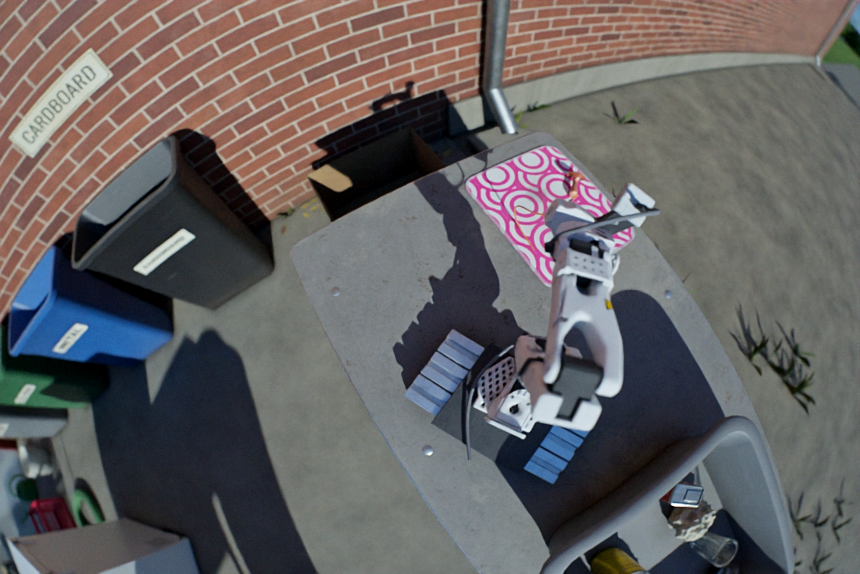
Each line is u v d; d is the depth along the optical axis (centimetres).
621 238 56.8
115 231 63.7
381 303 55.3
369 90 110.4
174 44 52.8
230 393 123.8
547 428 43.5
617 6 105.9
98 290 87.4
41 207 56.4
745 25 134.6
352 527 106.3
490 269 56.3
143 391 124.4
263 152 110.4
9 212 44.9
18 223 50.8
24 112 29.8
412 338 53.4
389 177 146.0
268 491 110.9
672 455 40.5
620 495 40.0
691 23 127.3
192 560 95.3
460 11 90.6
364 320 54.6
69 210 67.7
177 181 68.7
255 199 129.5
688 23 127.0
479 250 57.4
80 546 53.2
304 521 107.0
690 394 47.8
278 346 129.3
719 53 168.2
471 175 62.3
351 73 99.0
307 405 121.7
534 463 42.6
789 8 105.2
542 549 41.8
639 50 145.6
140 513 103.7
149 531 95.2
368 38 87.9
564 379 22.6
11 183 39.9
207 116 81.9
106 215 76.6
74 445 113.3
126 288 117.9
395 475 112.7
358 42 87.7
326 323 54.7
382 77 107.3
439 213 60.0
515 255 56.9
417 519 107.0
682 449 39.8
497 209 59.4
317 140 120.6
